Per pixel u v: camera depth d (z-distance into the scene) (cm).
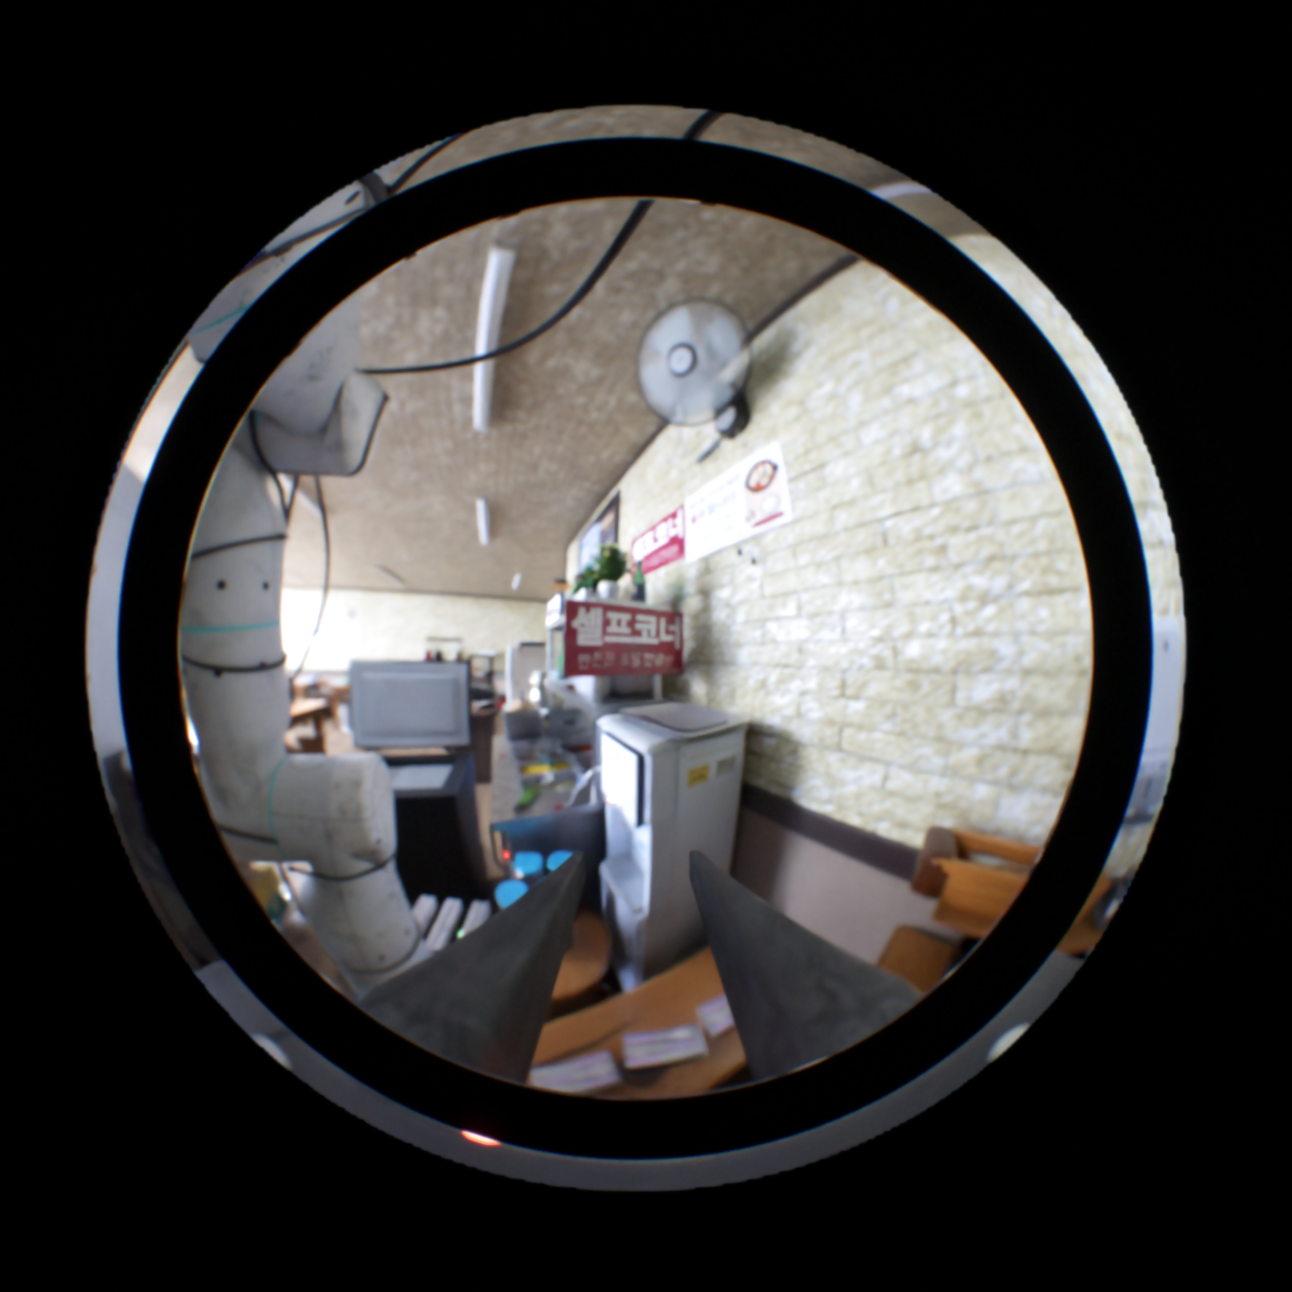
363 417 11.5
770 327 54.4
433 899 35.8
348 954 10.4
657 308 55.1
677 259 36.7
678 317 49.1
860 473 44.5
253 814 9.0
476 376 74.7
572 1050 22.5
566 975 41.4
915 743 36.1
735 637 79.4
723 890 5.5
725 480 80.8
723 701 83.0
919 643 36.9
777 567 66.1
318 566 246.2
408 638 432.5
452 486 153.8
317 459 11.1
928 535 34.1
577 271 40.6
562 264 37.5
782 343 52.8
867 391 37.4
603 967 44.9
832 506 51.3
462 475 144.0
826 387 45.8
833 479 49.9
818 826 49.5
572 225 24.6
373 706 91.6
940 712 32.8
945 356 19.3
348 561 251.8
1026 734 18.9
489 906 90.3
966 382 18.7
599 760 80.8
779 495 63.3
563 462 143.9
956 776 28.7
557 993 35.9
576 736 153.1
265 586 11.3
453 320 48.9
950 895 16.2
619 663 81.7
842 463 47.2
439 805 70.4
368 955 11.8
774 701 66.4
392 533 205.8
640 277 43.7
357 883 14.2
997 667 24.5
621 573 87.8
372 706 91.4
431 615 456.2
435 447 113.8
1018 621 21.3
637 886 61.3
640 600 98.7
